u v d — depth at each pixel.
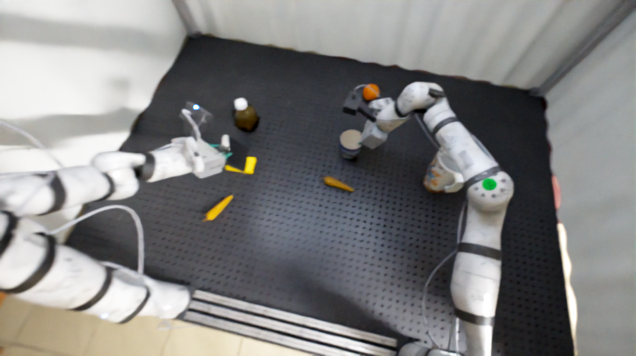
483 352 0.579
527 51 1.194
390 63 1.400
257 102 1.304
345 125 1.256
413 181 1.144
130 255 1.010
